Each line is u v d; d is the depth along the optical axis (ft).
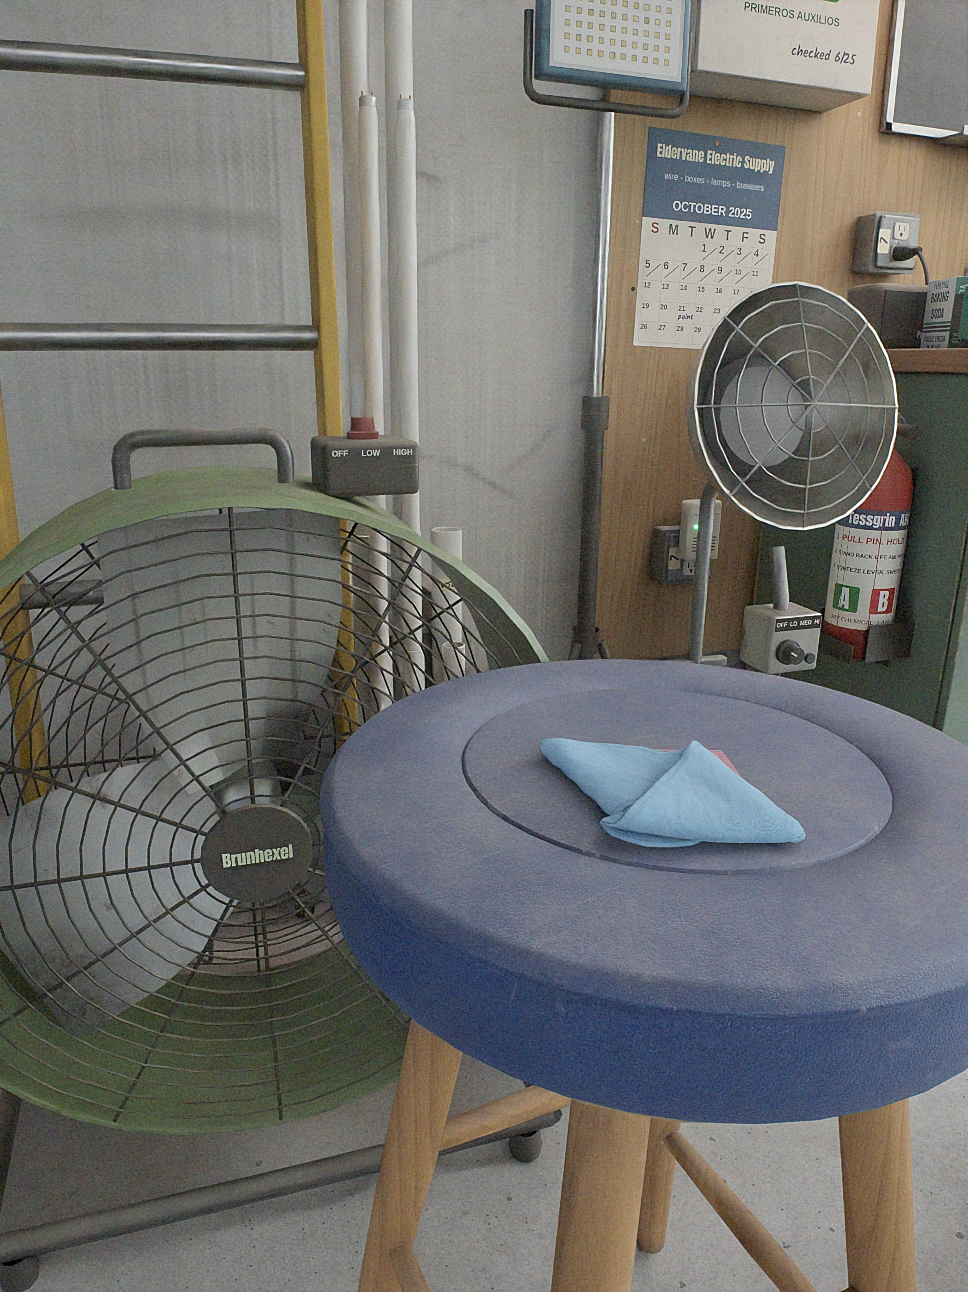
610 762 1.542
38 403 4.430
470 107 4.655
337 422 3.613
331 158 4.514
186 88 4.223
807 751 1.663
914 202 5.486
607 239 4.252
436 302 4.900
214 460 4.777
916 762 1.614
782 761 1.614
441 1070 1.983
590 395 4.488
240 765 2.989
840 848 1.330
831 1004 1.039
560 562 5.631
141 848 2.995
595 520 4.655
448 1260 2.869
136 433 2.601
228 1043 3.319
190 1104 2.994
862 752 1.681
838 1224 2.986
